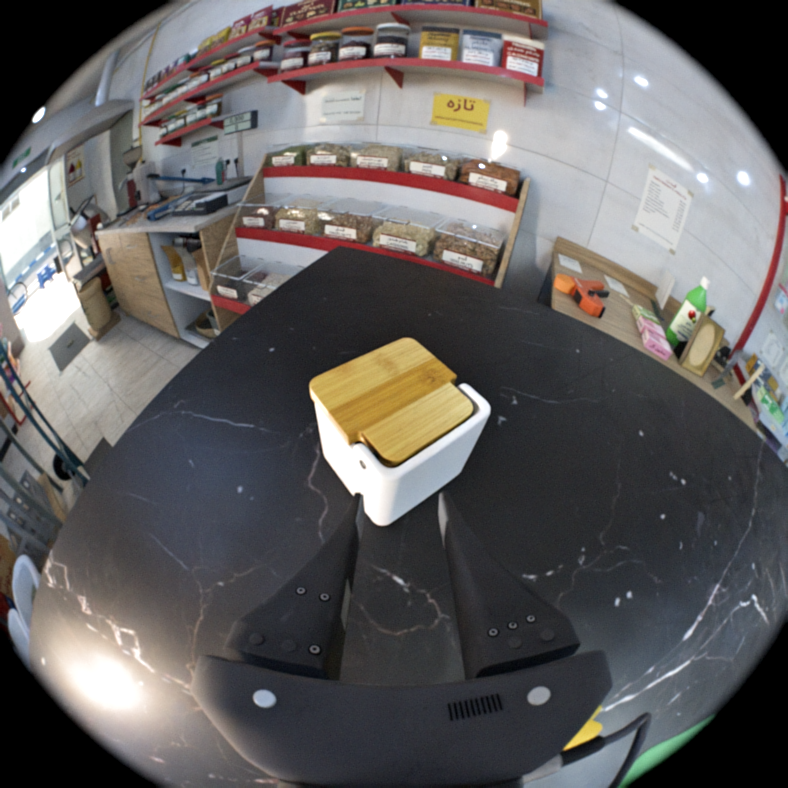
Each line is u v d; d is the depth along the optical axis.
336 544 0.120
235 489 0.295
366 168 0.940
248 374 0.400
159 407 0.350
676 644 0.158
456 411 0.248
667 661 0.145
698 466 0.342
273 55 0.692
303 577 0.099
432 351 0.454
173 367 1.630
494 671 0.062
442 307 0.533
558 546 0.276
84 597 0.160
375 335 0.468
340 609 0.091
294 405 0.373
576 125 0.633
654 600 0.215
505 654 0.063
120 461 0.289
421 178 0.882
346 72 0.716
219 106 0.872
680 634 0.167
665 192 0.610
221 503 0.283
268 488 0.301
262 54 0.601
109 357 1.653
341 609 0.092
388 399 0.251
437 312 0.521
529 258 1.113
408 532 0.285
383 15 0.419
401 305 0.526
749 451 0.364
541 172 0.844
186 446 0.320
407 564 0.264
